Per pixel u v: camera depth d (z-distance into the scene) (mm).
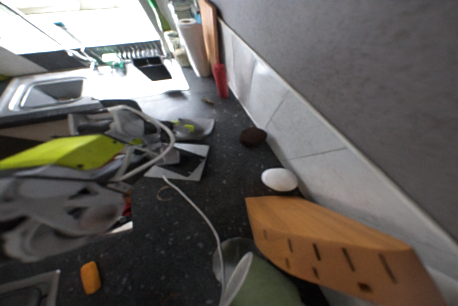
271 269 187
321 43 144
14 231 87
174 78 641
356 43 117
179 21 415
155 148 258
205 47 503
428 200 119
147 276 281
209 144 444
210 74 641
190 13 531
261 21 218
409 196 132
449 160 97
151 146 251
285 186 311
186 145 429
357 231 146
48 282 271
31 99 595
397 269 107
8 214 76
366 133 143
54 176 97
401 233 151
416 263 107
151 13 525
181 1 490
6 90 578
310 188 313
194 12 468
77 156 122
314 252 136
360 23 108
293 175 326
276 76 236
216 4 351
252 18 236
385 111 119
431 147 103
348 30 118
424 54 87
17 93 581
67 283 276
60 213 97
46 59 600
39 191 89
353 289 114
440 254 125
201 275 281
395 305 101
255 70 302
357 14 108
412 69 94
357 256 120
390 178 141
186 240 312
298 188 371
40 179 91
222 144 444
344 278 119
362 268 116
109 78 596
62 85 650
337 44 131
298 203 270
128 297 265
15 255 85
